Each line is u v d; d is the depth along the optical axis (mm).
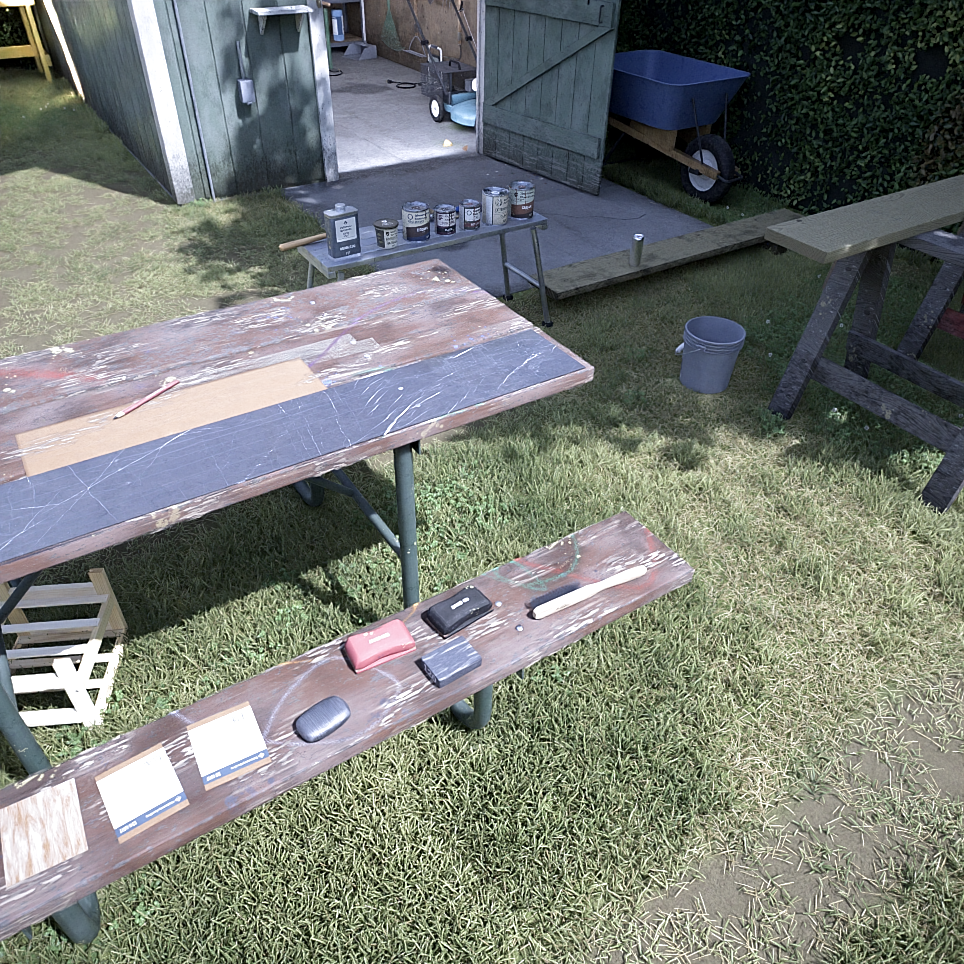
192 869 1621
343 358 1856
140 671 1958
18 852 1196
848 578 2267
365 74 7559
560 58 4632
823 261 2302
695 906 1581
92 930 1415
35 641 2011
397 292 2057
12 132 5642
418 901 1579
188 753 1334
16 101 6361
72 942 1508
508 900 1584
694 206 4613
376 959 1476
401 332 1884
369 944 1490
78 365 1736
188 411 1600
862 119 4197
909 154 4065
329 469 1508
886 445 2786
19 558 1260
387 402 1635
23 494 1381
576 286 3587
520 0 4684
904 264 4174
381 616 2156
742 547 2409
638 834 1678
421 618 1580
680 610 2176
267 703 1415
